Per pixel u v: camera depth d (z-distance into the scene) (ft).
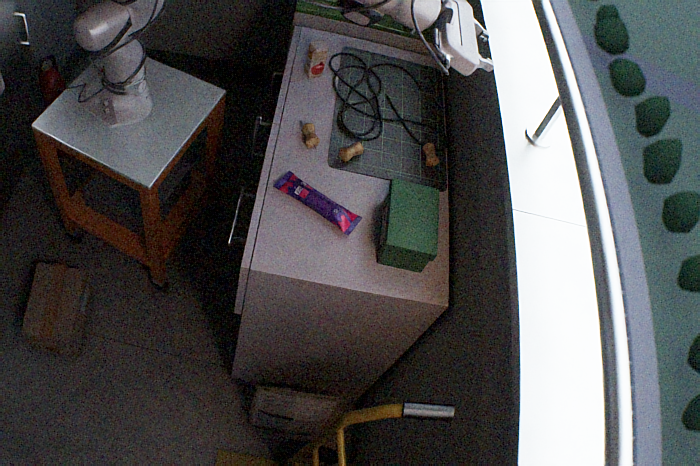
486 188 3.633
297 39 5.138
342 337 4.504
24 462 5.140
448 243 4.091
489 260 3.336
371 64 5.064
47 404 5.566
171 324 6.343
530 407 2.406
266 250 3.862
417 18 3.024
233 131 8.046
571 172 3.309
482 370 3.039
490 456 2.603
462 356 3.406
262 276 3.825
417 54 5.266
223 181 7.544
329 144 4.460
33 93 5.828
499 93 3.613
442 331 3.907
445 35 2.993
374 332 4.332
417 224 3.785
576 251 2.962
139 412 5.709
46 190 7.086
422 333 4.232
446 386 3.543
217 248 6.977
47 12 6.849
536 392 2.453
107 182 6.045
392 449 4.326
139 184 4.764
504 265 3.091
